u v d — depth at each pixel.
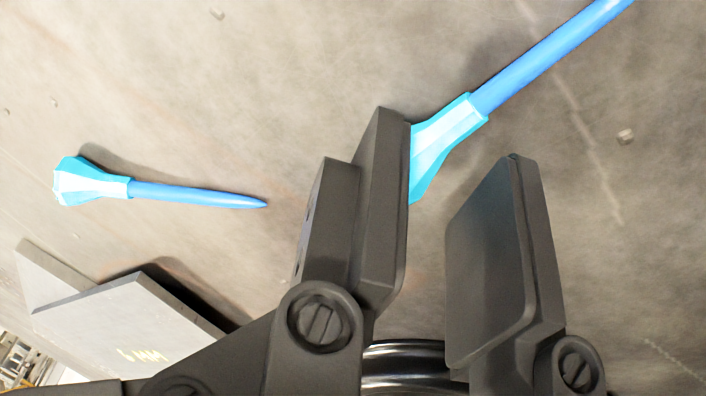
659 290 0.145
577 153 0.112
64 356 0.435
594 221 0.128
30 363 2.161
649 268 0.138
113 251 0.206
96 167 0.154
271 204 0.153
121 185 0.149
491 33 0.095
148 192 0.150
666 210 0.119
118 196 0.151
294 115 0.123
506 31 0.094
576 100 0.102
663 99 0.095
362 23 0.099
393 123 0.085
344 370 0.057
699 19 0.079
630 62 0.091
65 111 0.140
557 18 0.088
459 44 0.098
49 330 0.329
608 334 0.172
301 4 0.099
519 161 0.091
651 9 0.081
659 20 0.082
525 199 0.085
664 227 0.124
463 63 0.102
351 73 0.110
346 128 0.123
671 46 0.085
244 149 0.136
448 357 0.092
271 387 0.052
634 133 0.104
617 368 0.193
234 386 0.056
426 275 0.164
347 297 0.063
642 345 0.174
